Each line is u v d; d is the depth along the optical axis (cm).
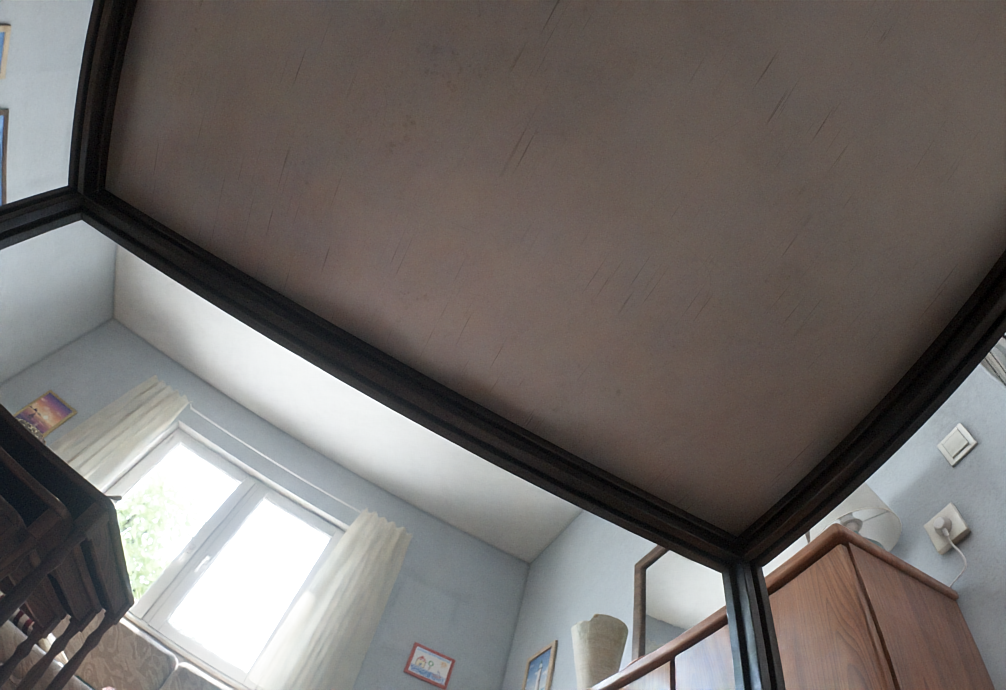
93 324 301.0
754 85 44.7
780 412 61.4
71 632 57.3
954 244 46.3
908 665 49.7
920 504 93.8
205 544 247.2
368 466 329.0
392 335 67.7
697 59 44.9
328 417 315.7
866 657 51.6
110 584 60.8
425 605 280.3
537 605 284.7
